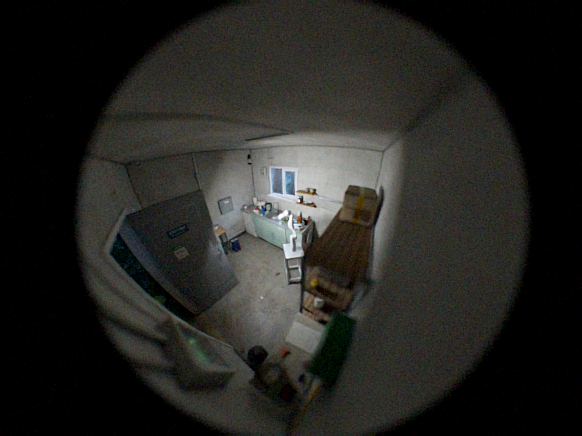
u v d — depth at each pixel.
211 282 1.682
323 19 0.072
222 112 0.421
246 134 1.027
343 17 0.065
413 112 0.298
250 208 3.560
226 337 1.330
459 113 0.118
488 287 0.056
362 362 0.235
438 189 0.207
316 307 1.126
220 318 1.570
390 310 0.263
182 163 1.786
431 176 0.245
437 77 0.114
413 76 0.142
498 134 0.053
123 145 0.359
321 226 2.990
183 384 0.180
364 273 0.644
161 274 1.007
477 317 0.054
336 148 2.077
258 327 1.561
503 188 0.056
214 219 2.786
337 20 0.071
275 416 0.330
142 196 1.296
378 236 0.813
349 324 0.504
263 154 2.975
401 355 0.132
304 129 0.904
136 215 0.709
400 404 0.062
